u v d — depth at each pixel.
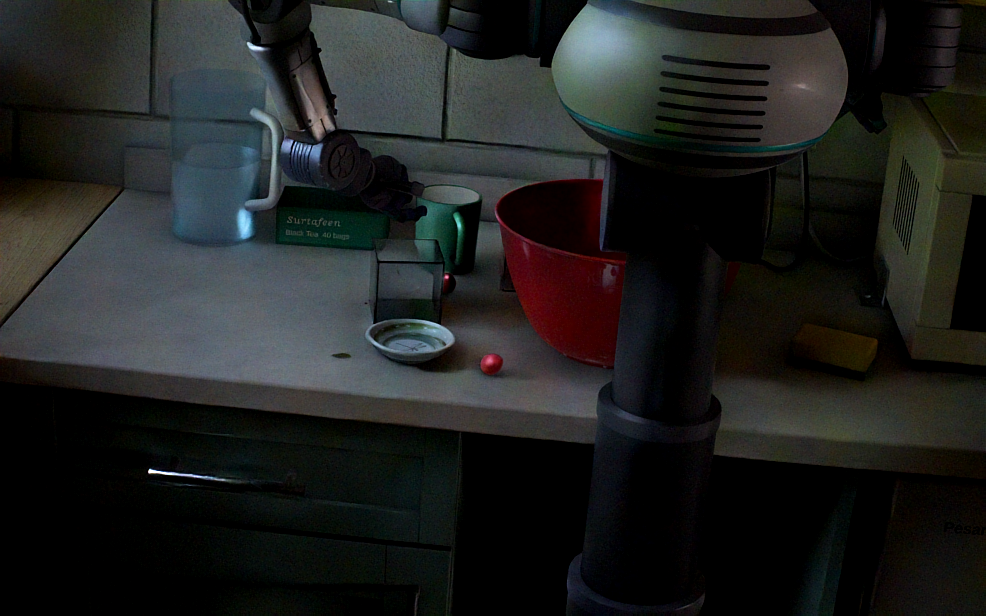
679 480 1.535
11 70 2.268
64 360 1.755
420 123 2.260
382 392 1.747
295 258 2.097
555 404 1.753
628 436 1.525
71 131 2.294
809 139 1.394
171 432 1.804
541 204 1.956
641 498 1.539
